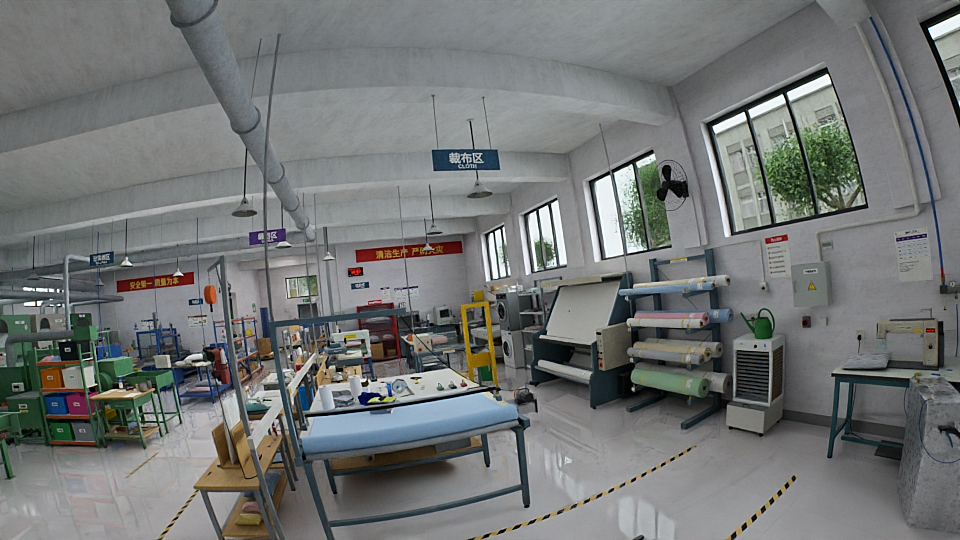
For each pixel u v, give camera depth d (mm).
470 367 4893
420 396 3629
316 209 7677
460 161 3190
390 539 2290
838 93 1990
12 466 2014
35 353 2860
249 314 13902
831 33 1860
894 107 1514
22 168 2359
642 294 4603
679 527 1887
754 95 2911
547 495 2794
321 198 7324
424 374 4708
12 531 1186
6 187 2514
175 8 925
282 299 16421
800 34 2156
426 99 3239
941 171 1291
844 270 2229
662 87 3990
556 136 5682
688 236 4126
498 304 8680
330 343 6194
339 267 11733
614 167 5578
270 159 2831
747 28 2547
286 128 4047
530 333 8440
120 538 1581
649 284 4457
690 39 2916
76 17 1222
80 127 1901
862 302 2052
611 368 4808
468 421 2603
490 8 2566
